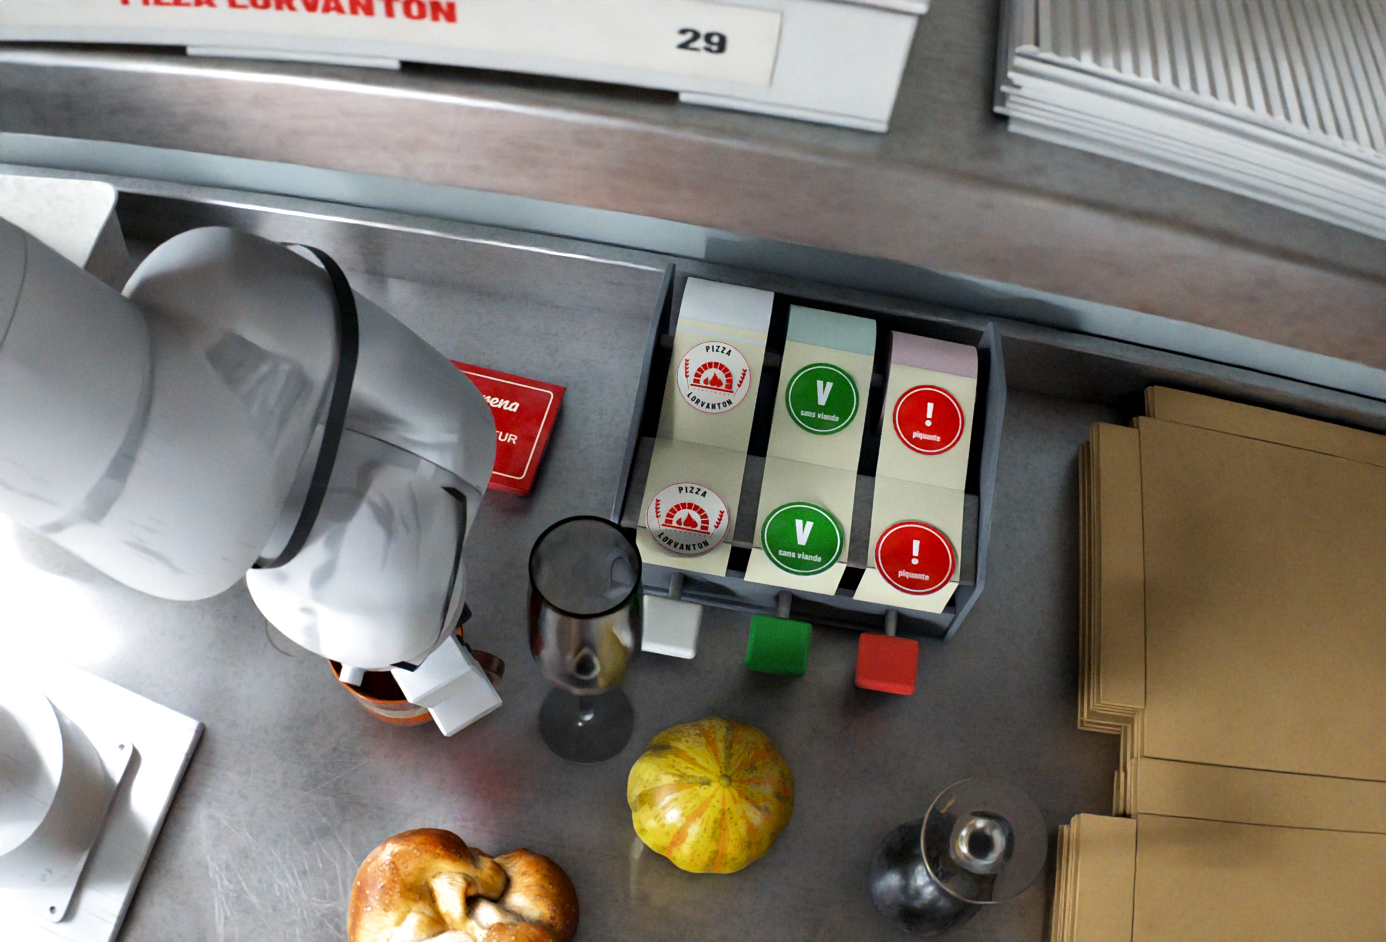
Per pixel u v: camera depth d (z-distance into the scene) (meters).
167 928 0.637
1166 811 0.693
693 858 0.648
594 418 0.853
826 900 0.693
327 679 0.734
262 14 0.268
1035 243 0.294
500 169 0.300
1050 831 0.726
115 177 0.856
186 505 0.350
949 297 0.858
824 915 0.688
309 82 0.282
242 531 0.372
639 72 0.277
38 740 0.604
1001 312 0.862
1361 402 0.858
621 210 0.307
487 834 0.694
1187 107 0.274
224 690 0.721
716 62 0.272
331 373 0.393
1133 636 0.754
